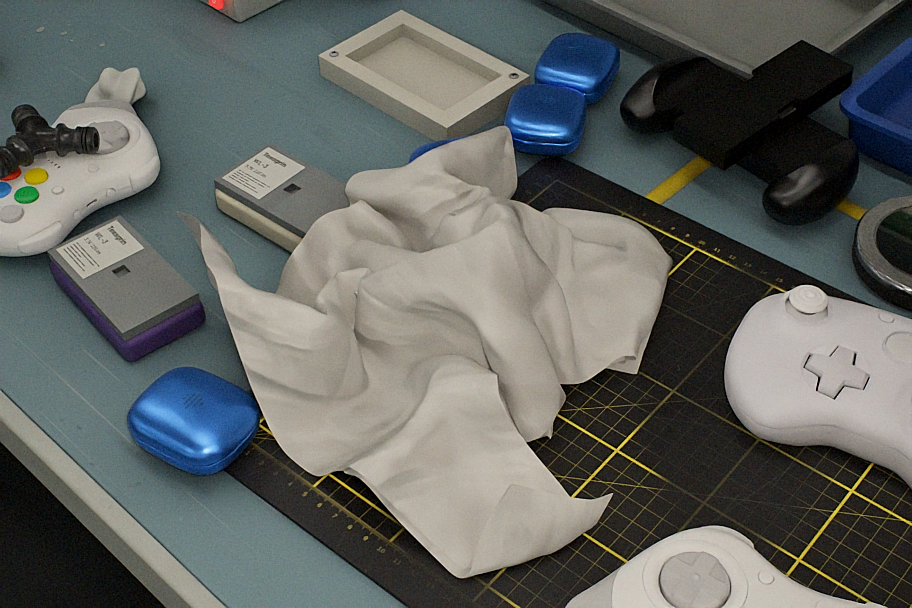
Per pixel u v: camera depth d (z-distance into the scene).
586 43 0.827
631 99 0.777
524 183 0.764
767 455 0.609
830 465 0.604
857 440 0.590
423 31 0.865
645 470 0.605
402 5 0.920
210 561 0.577
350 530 0.584
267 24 0.907
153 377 0.661
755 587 0.521
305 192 0.730
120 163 0.747
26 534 1.540
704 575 0.522
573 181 0.764
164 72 0.866
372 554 0.574
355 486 0.603
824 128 0.753
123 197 0.755
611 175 0.772
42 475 0.648
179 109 0.834
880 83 0.782
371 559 0.572
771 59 0.779
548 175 0.769
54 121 0.828
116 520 0.599
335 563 0.575
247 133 0.813
